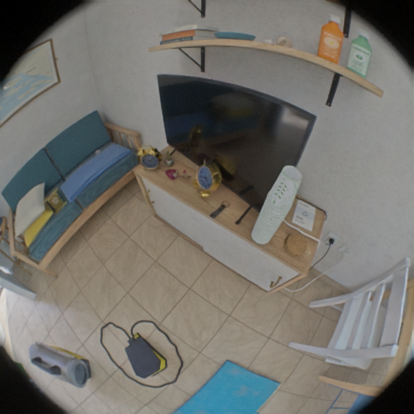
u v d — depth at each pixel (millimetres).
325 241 842
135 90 910
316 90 406
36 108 673
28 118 649
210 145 645
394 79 152
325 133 503
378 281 444
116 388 578
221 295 1082
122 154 1282
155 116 1012
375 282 466
